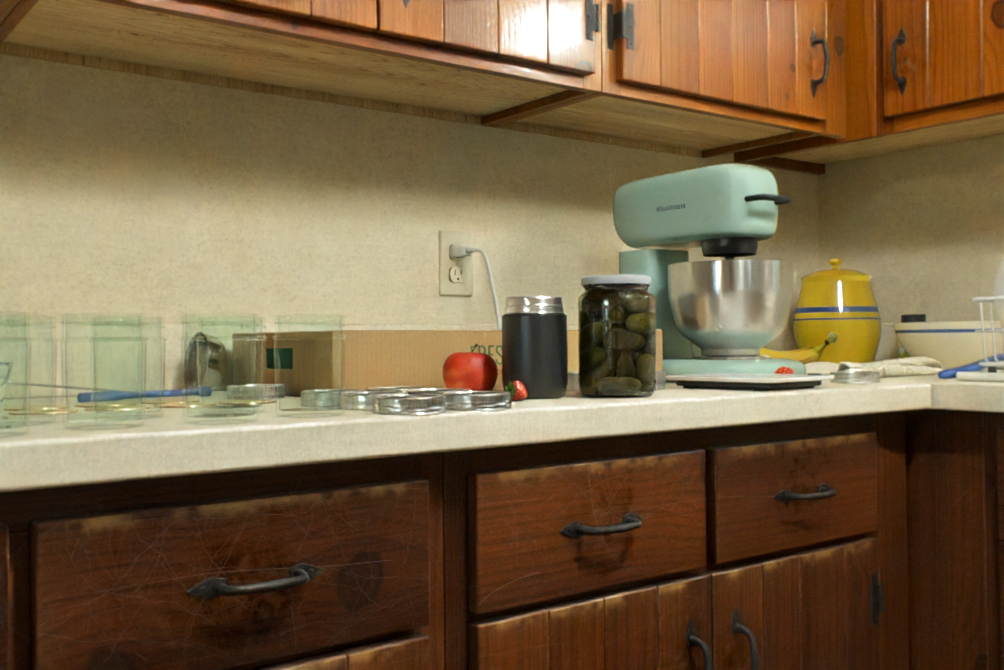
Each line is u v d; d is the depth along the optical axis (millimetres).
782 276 1578
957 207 2135
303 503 919
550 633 1092
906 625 1535
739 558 1279
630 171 2036
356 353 1252
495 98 1667
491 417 1015
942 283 2161
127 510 832
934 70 1829
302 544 917
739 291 1554
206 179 1507
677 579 1223
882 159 2274
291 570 908
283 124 1583
